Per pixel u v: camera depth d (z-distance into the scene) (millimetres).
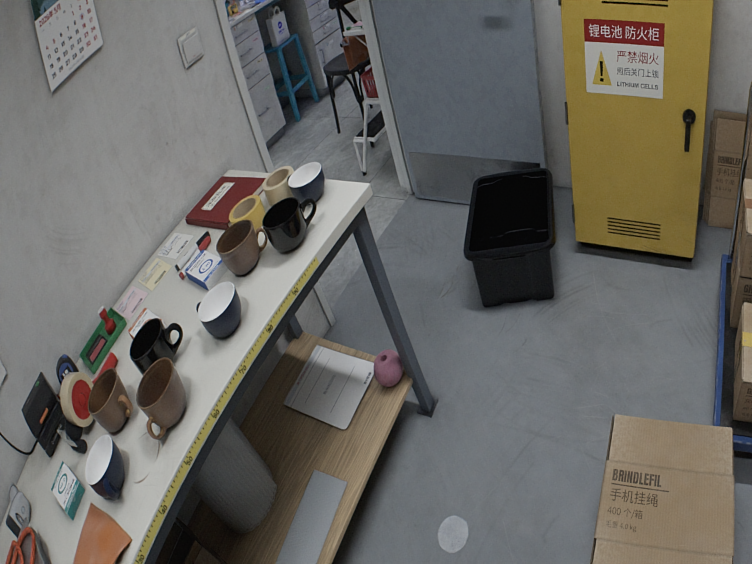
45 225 592
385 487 1432
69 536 416
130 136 880
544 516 1393
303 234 993
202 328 818
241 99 1310
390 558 1271
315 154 2975
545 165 2249
